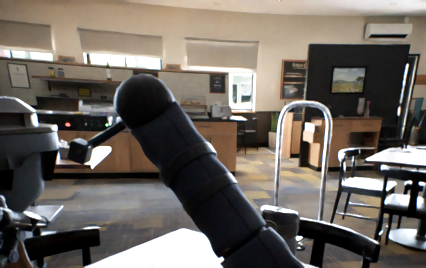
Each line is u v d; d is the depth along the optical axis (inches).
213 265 42.12
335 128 244.29
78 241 52.56
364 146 256.26
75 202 169.19
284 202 176.19
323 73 252.31
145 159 216.22
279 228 28.92
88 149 18.69
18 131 55.73
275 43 350.91
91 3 317.33
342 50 250.56
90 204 166.60
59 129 204.26
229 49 343.66
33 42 316.60
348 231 54.14
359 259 115.32
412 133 391.68
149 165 217.57
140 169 217.29
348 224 147.04
